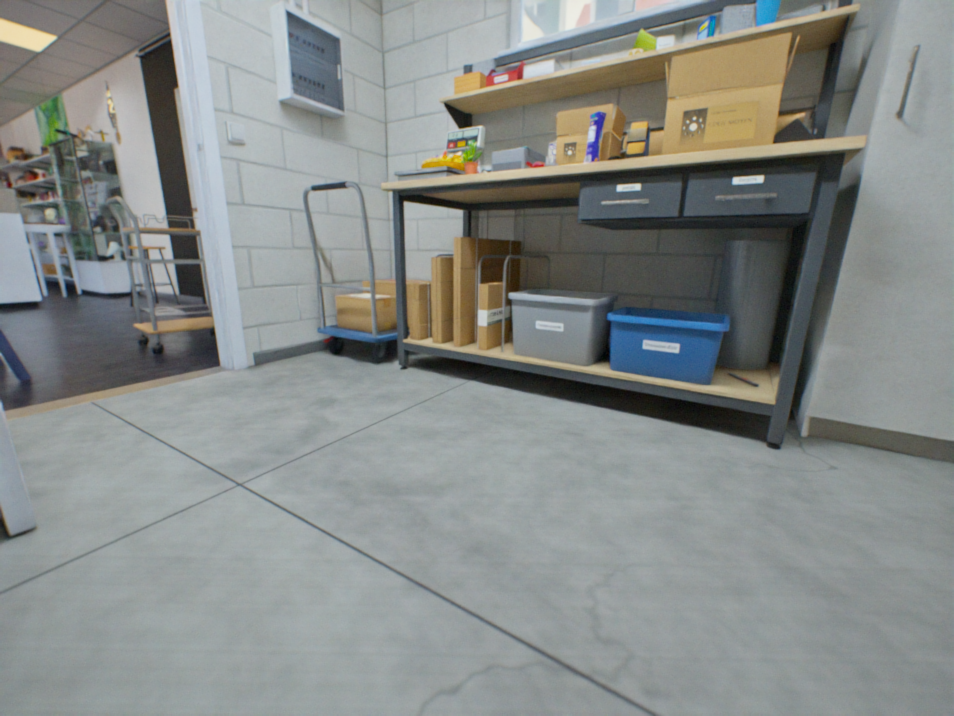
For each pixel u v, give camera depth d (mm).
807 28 1376
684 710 557
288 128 2136
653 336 1474
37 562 798
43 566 789
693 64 1240
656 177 1323
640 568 808
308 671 601
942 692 586
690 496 1051
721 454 1276
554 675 601
